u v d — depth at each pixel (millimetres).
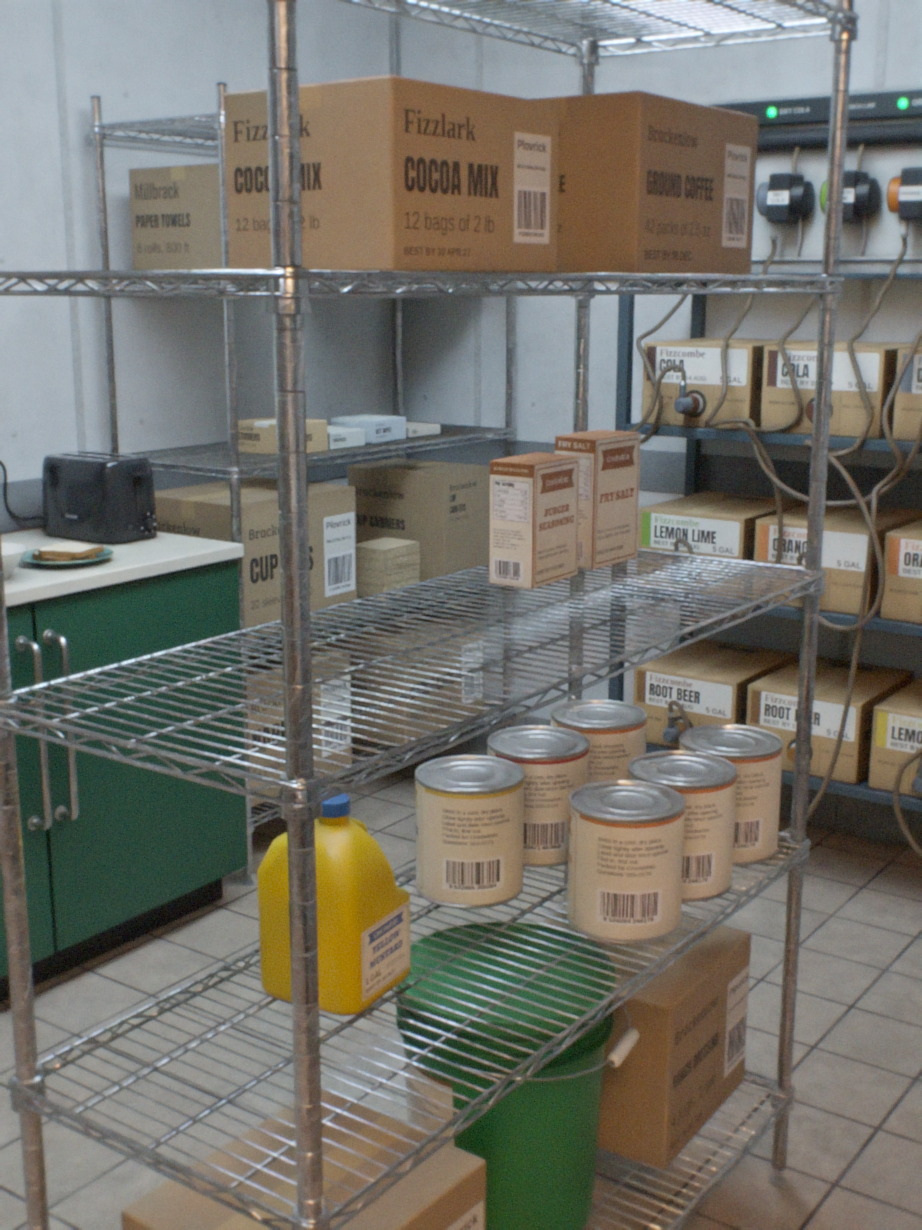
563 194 1865
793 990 2387
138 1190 2454
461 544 4320
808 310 3539
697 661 3893
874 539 3296
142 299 3774
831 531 3465
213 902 3592
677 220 1903
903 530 3421
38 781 2985
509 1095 1938
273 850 1778
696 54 3909
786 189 3668
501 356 4444
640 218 1820
